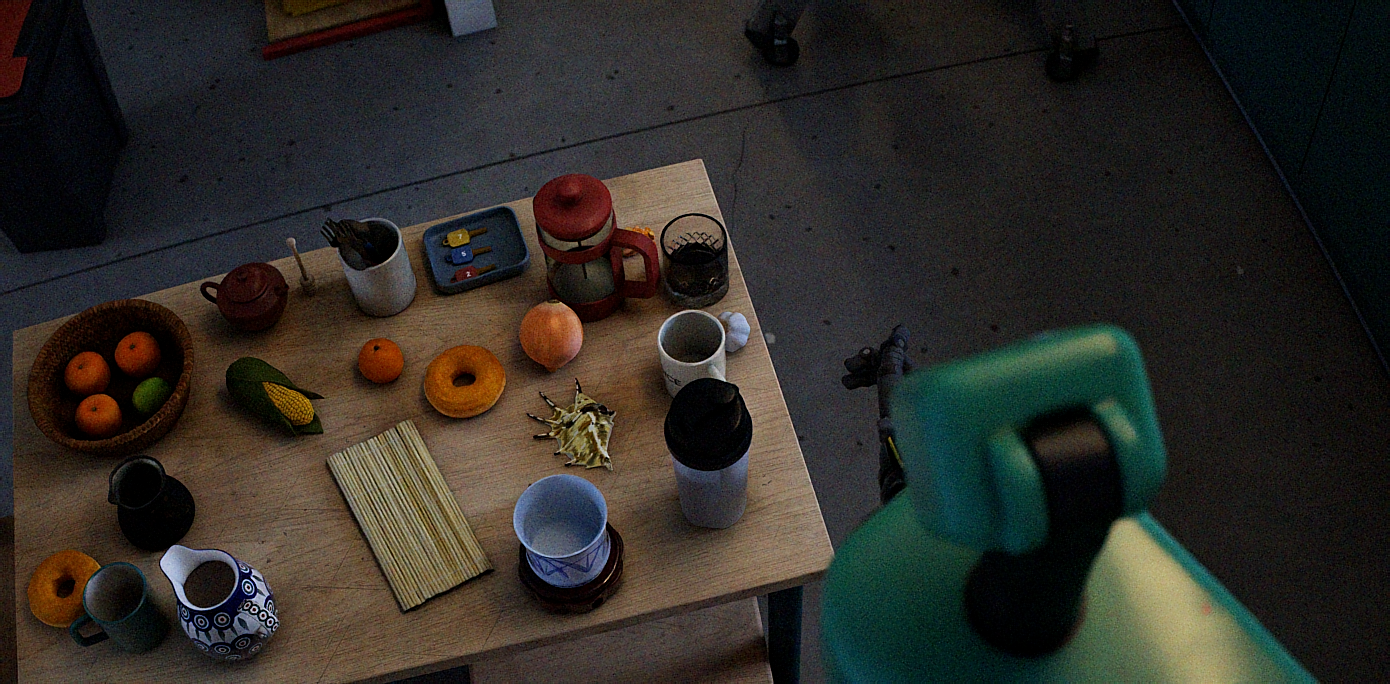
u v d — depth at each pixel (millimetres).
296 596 1878
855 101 3102
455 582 1845
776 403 1912
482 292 2060
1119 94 3024
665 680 2066
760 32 3154
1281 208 2830
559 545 1808
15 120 2804
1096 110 3010
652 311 2006
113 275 3161
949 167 2986
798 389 2786
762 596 2600
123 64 3483
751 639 2077
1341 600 2424
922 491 751
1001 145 2996
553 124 3182
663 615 1816
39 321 3132
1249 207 2842
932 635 825
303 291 2107
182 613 1777
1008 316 2797
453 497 1907
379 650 1827
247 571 1789
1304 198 2792
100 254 3196
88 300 3138
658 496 1873
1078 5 2915
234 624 1767
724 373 1909
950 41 3153
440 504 1899
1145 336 2734
